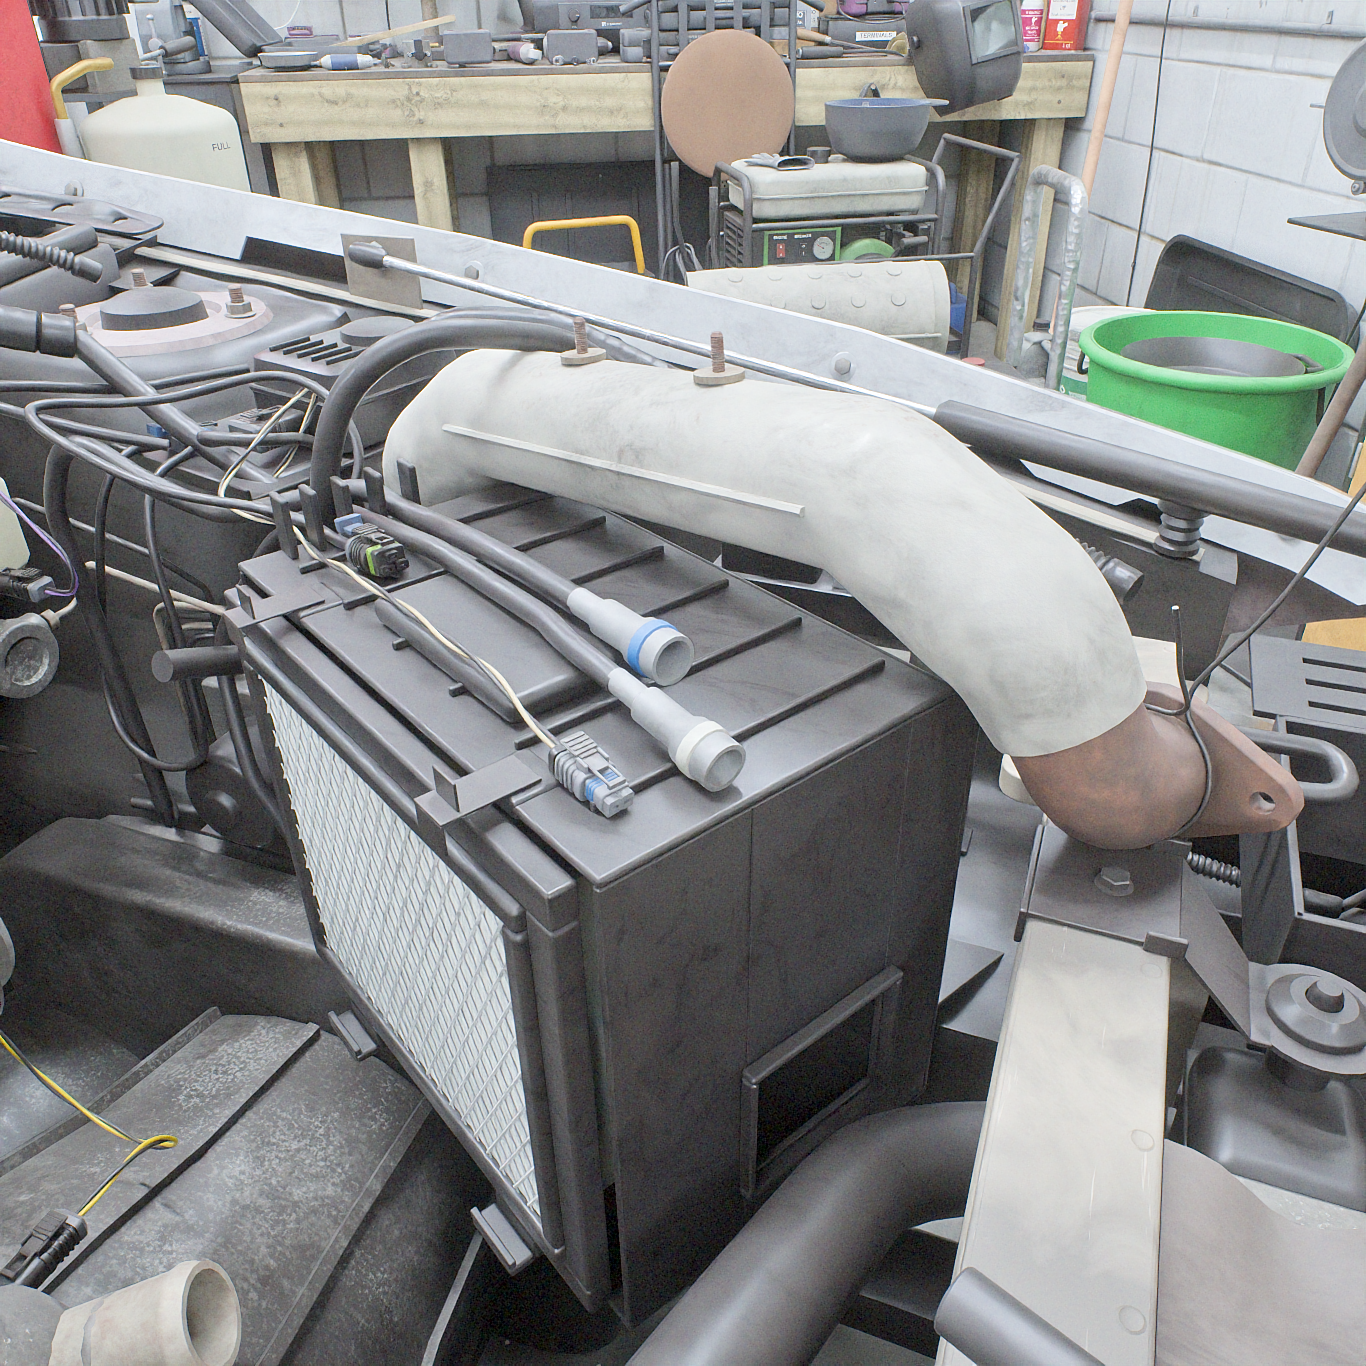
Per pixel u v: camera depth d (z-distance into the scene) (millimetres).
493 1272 778
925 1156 433
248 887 748
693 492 461
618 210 3782
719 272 2420
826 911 435
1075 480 705
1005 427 640
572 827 362
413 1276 653
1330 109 1563
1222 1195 342
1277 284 2485
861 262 2656
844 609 666
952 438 416
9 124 1820
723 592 498
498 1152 489
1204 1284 318
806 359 766
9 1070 818
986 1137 343
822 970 451
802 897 419
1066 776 401
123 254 894
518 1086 434
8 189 938
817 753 394
